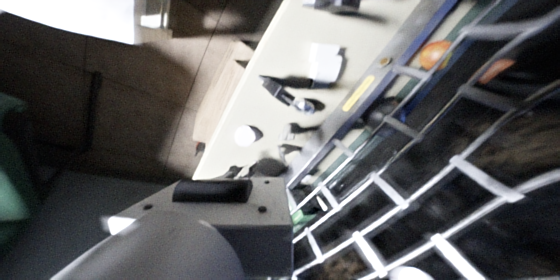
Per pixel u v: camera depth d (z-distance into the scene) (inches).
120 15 8.76
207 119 23.15
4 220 13.20
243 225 3.22
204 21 22.22
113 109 25.24
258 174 8.57
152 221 2.30
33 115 20.19
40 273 15.48
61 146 24.39
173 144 34.51
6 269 14.52
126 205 29.06
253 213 3.69
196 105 30.66
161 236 2.02
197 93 29.21
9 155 9.95
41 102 19.68
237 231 3.19
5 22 14.16
